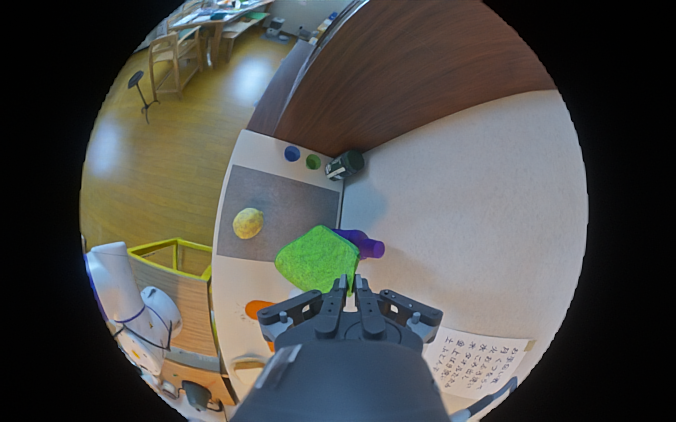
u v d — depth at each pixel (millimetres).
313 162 564
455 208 263
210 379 239
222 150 1065
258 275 432
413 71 195
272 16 941
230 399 233
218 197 1043
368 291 122
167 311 221
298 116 385
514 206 150
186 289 319
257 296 420
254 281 422
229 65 1012
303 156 546
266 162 474
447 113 270
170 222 791
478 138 218
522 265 115
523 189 132
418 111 298
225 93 1039
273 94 490
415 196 356
